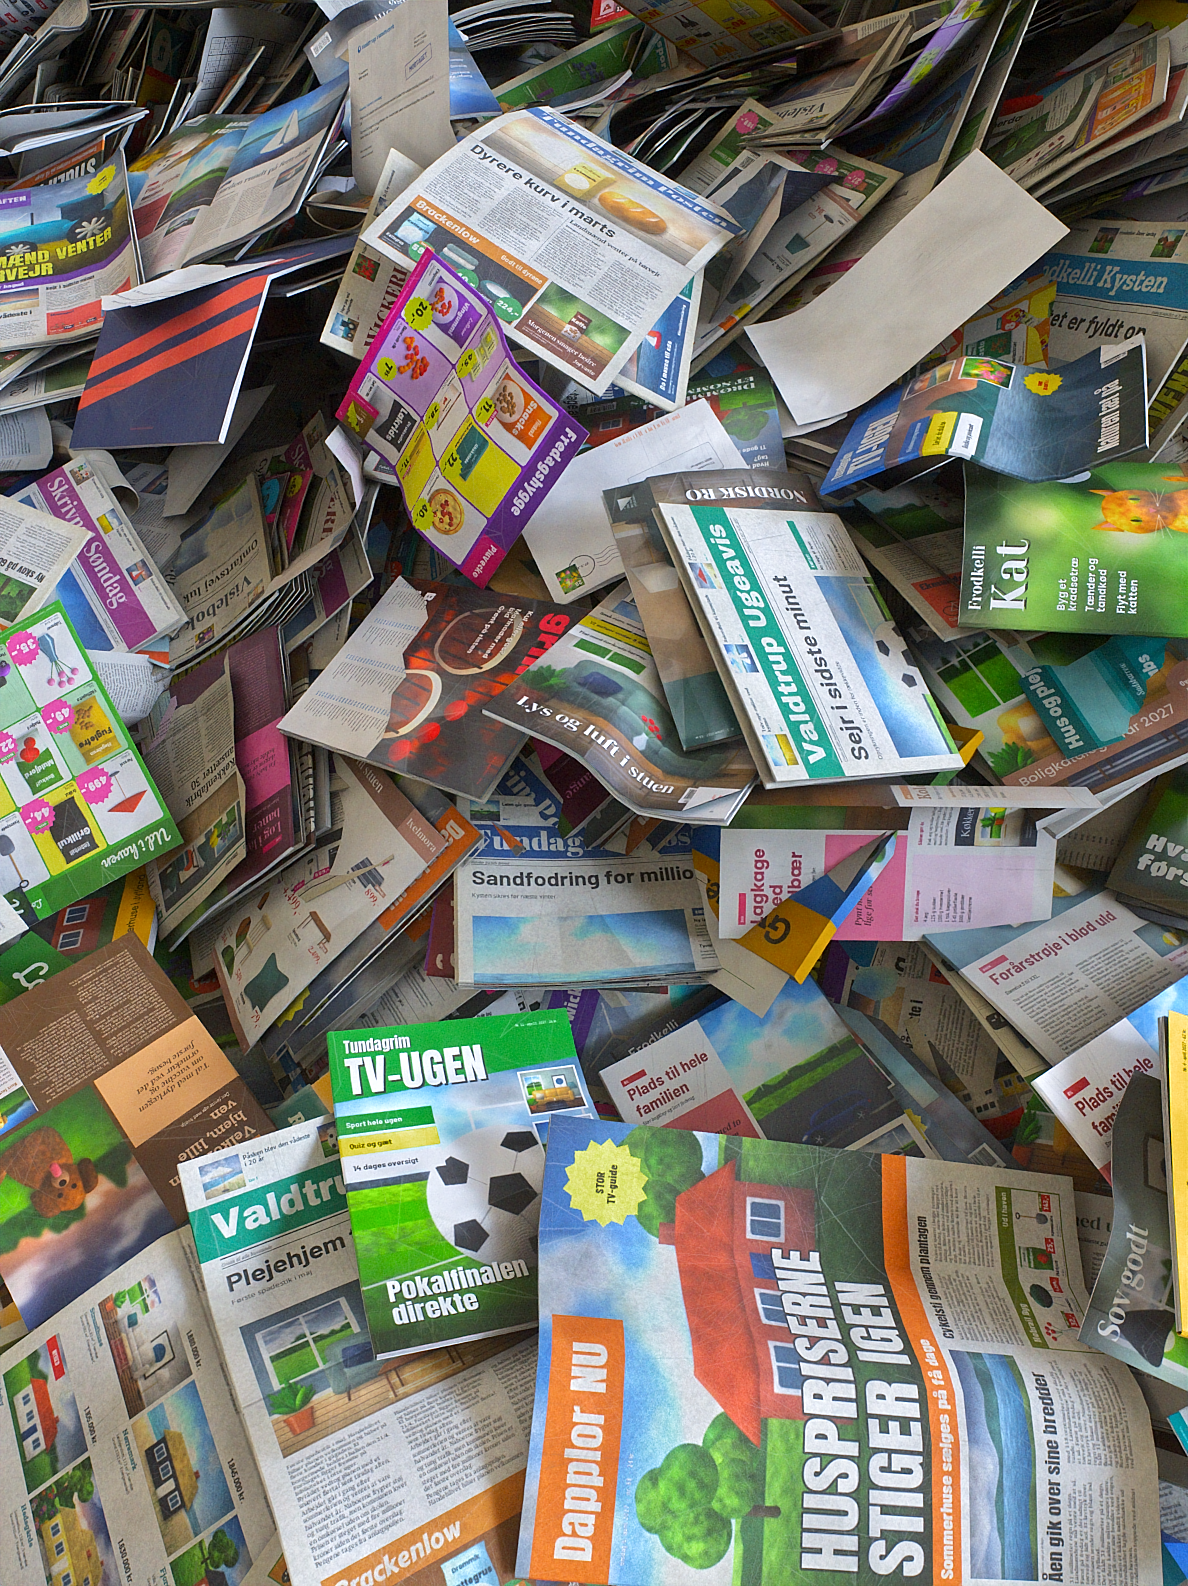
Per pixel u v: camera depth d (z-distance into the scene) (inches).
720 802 30.37
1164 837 34.76
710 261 49.94
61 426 53.25
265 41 67.63
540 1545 22.84
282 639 44.33
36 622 41.77
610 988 35.64
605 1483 23.43
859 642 35.27
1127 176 40.73
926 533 38.74
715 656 32.73
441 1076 32.82
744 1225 28.93
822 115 48.98
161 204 57.12
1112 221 40.27
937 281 41.22
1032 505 34.32
